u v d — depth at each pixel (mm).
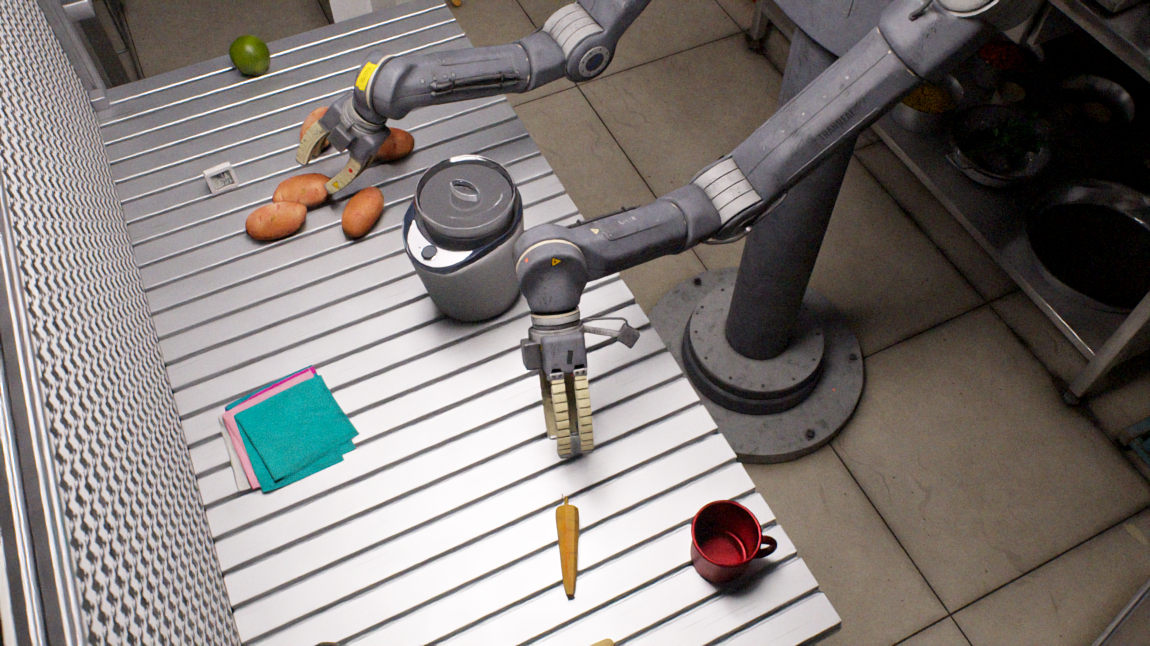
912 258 2528
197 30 3073
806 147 1288
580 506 1298
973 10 1126
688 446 1364
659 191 2667
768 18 3110
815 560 2046
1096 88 2553
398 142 1641
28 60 1308
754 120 2832
